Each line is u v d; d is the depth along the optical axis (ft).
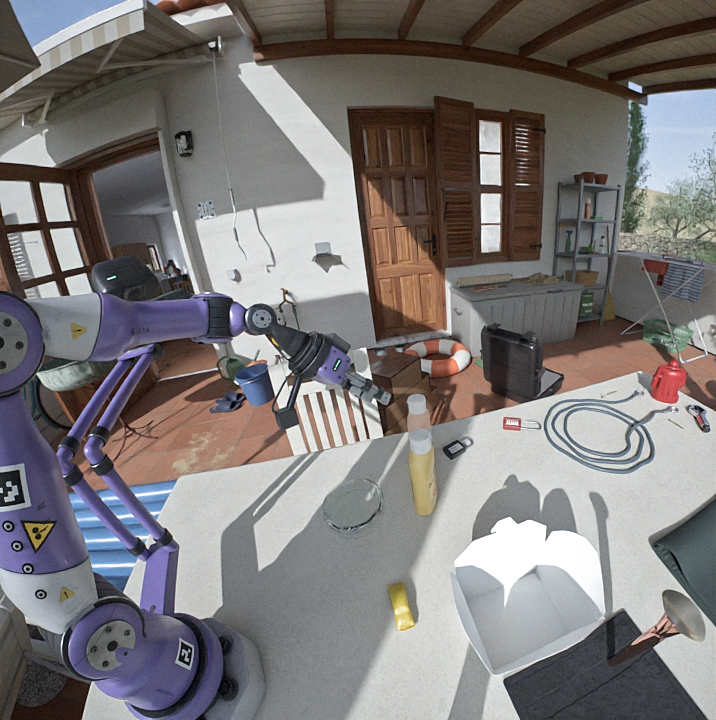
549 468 1.709
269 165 6.535
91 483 4.110
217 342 0.895
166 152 5.285
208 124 5.563
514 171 8.286
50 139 3.599
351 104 6.417
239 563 1.197
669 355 7.936
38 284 3.910
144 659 0.421
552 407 2.252
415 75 6.449
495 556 1.020
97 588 0.418
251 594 1.062
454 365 7.462
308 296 8.379
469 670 0.815
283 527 1.410
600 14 3.889
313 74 5.790
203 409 6.729
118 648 0.370
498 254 9.696
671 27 3.799
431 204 8.532
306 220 7.449
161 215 23.814
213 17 3.786
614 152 8.895
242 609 0.993
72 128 3.785
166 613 0.728
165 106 4.919
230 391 7.569
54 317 0.381
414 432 1.348
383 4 4.438
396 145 7.500
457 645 0.901
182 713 0.430
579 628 0.850
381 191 7.996
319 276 8.224
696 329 8.185
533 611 0.989
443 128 6.947
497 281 9.106
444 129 6.982
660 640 0.544
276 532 1.379
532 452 1.851
